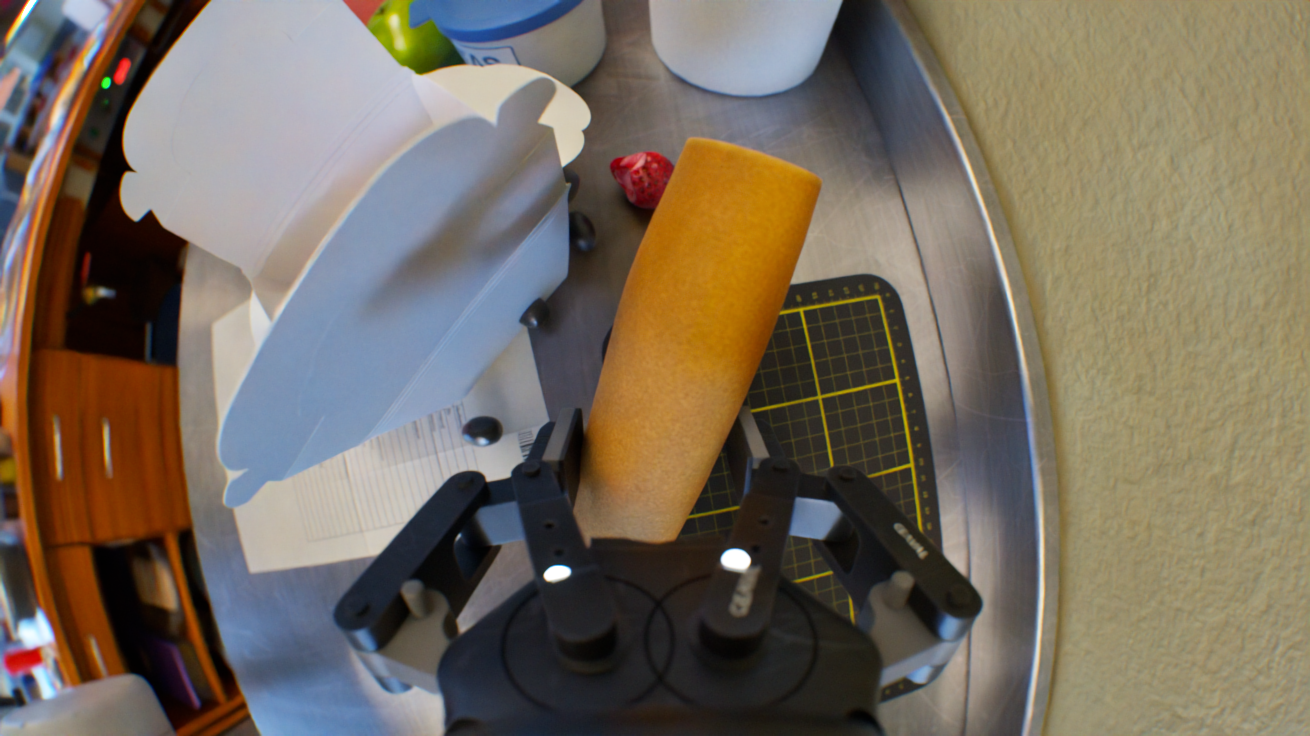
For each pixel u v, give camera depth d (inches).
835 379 9.55
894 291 9.69
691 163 4.40
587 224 9.41
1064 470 6.93
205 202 4.76
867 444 9.42
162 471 26.49
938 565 3.32
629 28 10.57
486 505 4.44
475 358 8.27
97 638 12.31
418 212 3.06
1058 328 6.75
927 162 8.46
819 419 9.48
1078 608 6.23
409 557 3.39
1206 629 2.91
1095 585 5.83
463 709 2.22
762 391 9.56
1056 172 5.83
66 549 12.09
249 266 6.28
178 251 37.60
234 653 9.18
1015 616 7.21
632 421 5.23
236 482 2.77
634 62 10.45
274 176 5.75
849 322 9.65
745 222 4.25
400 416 6.63
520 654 2.69
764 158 4.04
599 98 10.36
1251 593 2.19
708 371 4.83
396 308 3.94
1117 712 4.40
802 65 9.40
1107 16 3.27
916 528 3.79
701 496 9.39
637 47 10.50
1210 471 3.38
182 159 3.93
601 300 9.89
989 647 8.08
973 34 6.49
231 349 10.00
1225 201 2.57
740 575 3.05
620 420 5.33
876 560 3.75
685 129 10.23
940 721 8.82
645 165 8.79
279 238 6.61
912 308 9.77
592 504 5.91
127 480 21.58
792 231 4.41
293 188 6.26
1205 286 3.28
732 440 6.16
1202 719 2.29
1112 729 4.36
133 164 3.10
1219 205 2.70
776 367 9.59
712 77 9.71
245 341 10.01
